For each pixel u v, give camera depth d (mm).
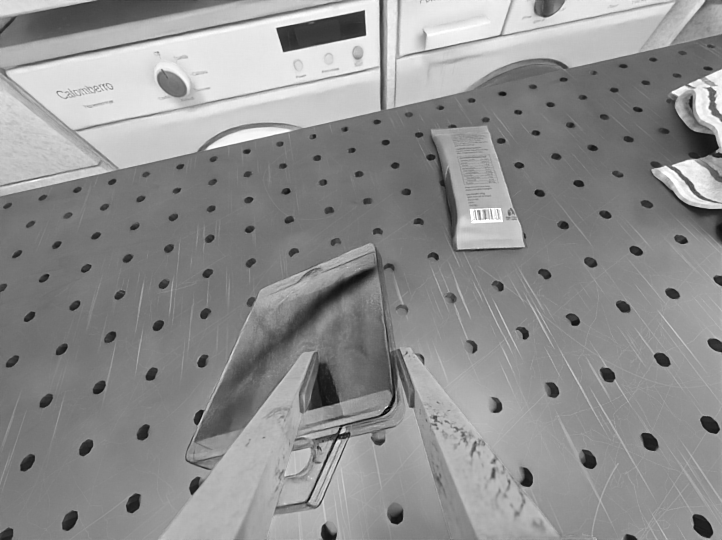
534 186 316
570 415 209
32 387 253
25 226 353
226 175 367
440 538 183
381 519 190
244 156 382
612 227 282
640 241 272
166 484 209
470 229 276
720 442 194
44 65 395
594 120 359
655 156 322
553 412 211
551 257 272
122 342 267
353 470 204
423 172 340
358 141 378
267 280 286
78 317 284
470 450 61
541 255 274
